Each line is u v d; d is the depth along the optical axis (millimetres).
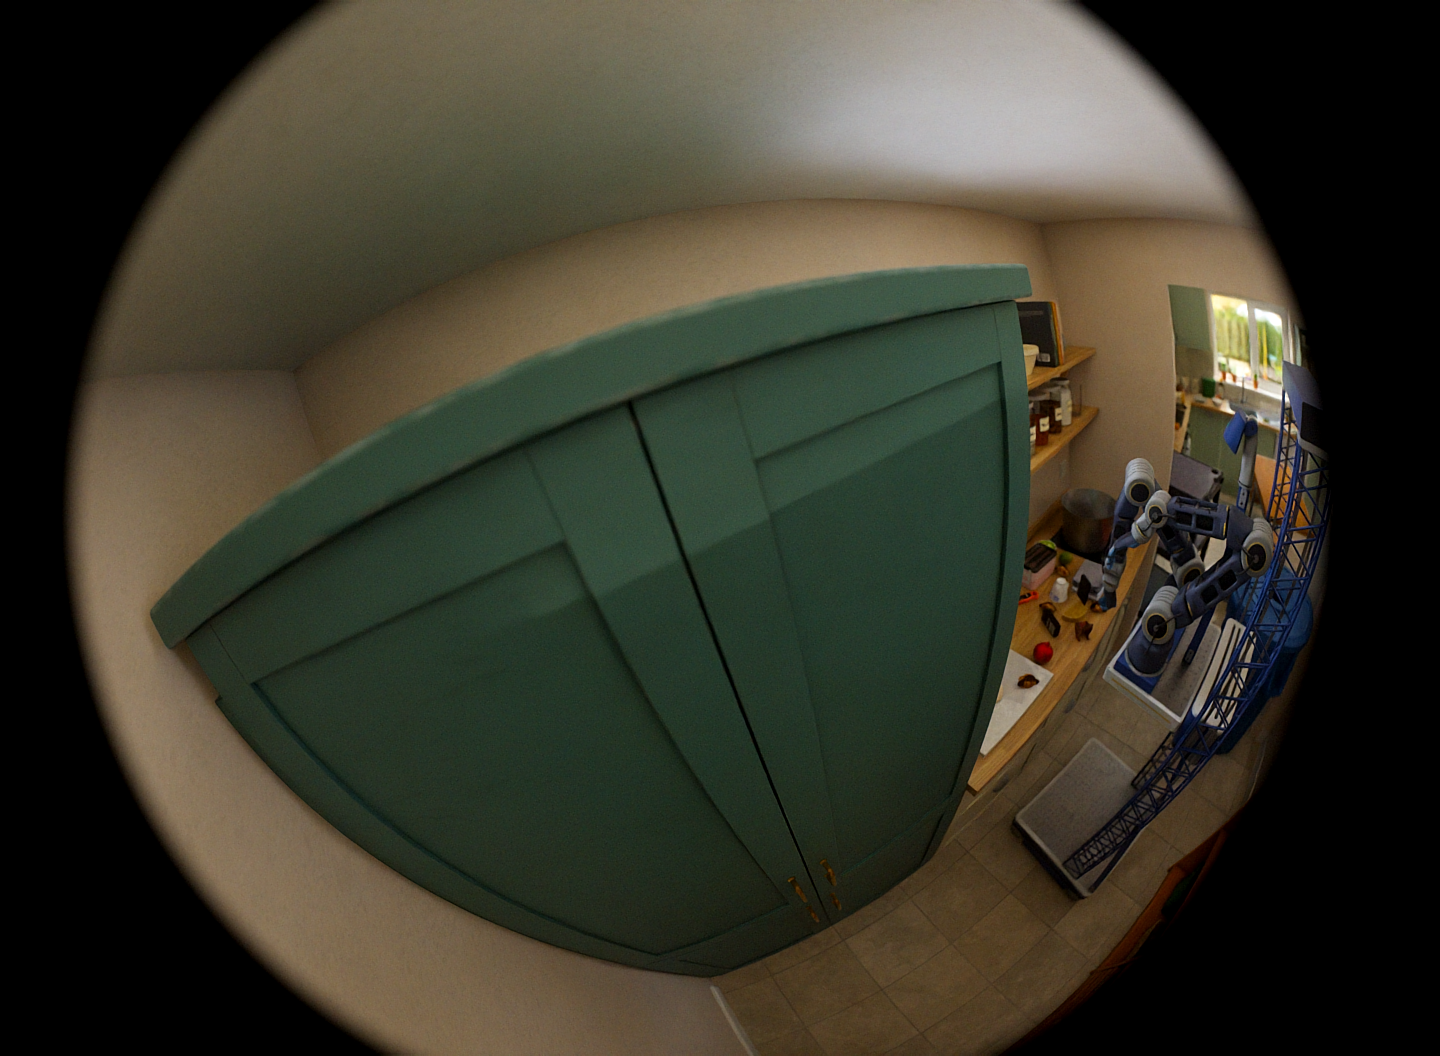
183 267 95
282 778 225
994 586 506
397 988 120
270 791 197
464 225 446
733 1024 623
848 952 882
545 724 309
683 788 388
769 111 367
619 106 296
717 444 288
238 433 353
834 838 566
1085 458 1528
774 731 395
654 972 669
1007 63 162
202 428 263
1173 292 1654
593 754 334
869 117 388
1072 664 937
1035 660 1026
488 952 319
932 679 506
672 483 285
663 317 232
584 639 301
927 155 537
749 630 342
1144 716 1055
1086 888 507
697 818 415
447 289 635
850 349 306
